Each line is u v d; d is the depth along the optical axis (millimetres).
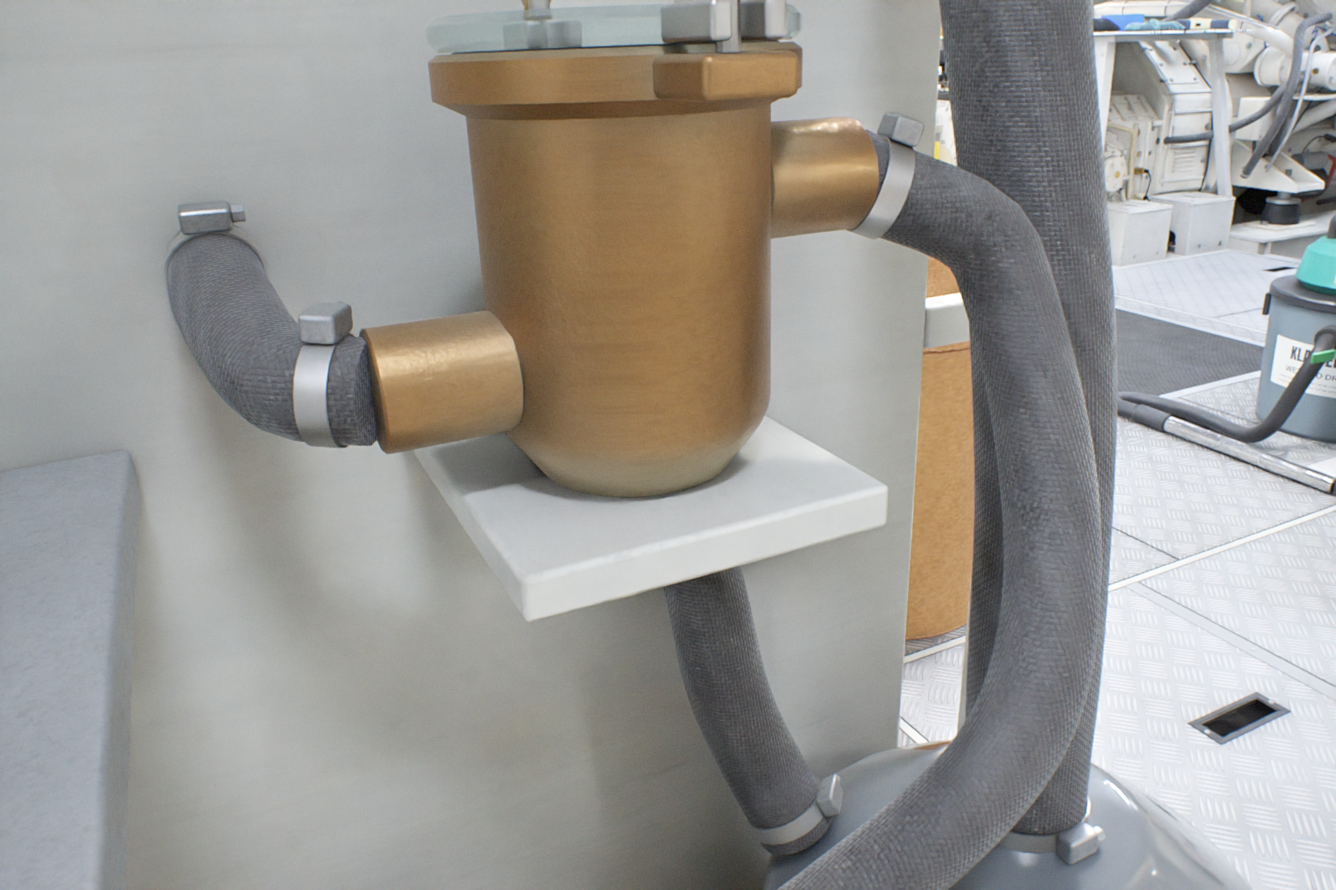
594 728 665
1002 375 446
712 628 584
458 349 377
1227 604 1464
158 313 471
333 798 595
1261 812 1071
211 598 525
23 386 455
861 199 429
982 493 513
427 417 374
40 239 440
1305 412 2022
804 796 609
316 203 486
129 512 429
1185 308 3028
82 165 438
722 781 734
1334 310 1920
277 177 475
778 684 727
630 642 656
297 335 380
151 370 477
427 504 562
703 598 584
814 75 583
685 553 377
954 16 472
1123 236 3552
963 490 1347
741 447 427
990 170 470
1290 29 3770
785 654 721
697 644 587
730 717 591
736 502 402
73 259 448
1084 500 429
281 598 542
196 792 556
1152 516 1740
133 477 473
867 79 599
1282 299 2017
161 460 492
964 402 1296
